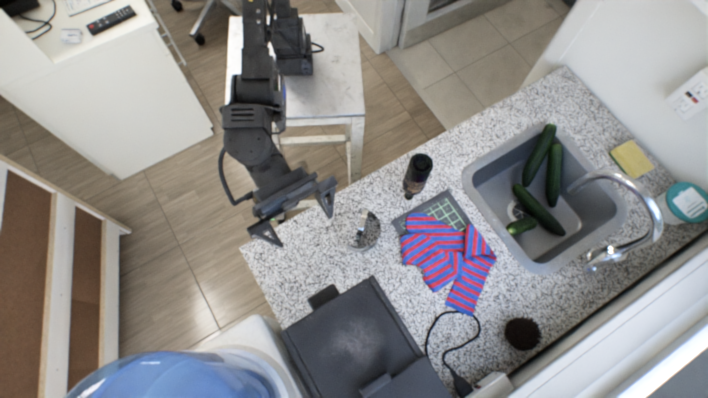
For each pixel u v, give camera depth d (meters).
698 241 1.044
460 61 2.324
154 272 1.881
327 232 1.027
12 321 1.173
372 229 1.031
